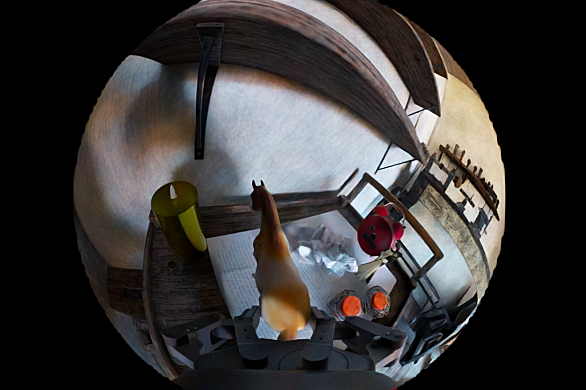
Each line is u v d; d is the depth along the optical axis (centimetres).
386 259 21.8
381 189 42.9
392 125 22.3
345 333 6.6
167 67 9.0
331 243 30.6
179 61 8.9
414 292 91.8
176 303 12.6
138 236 25.5
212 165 27.8
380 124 30.2
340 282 25.8
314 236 31.6
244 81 18.9
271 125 28.0
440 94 43.5
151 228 18.2
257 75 18.9
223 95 19.1
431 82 15.7
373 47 17.7
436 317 44.7
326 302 21.4
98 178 8.9
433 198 58.2
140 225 24.4
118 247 20.9
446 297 50.3
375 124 35.3
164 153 19.8
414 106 42.0
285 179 40.6
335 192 57.1
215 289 17.8
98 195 10.2
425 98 27.8
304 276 25.3
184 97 15.4
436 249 24.0
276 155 34.0
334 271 27.1
